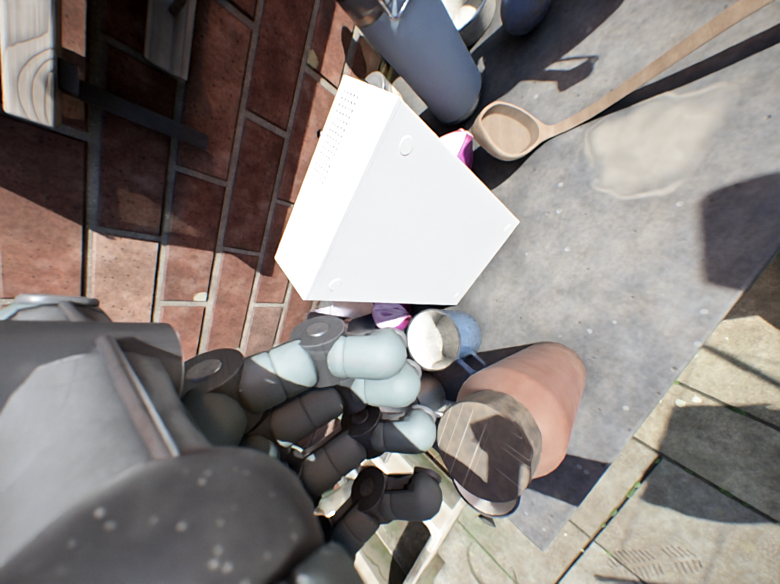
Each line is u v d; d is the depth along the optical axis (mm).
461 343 338
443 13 291
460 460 152
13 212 303
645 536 934
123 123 331
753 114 240
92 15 286
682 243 268
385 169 176
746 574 795
